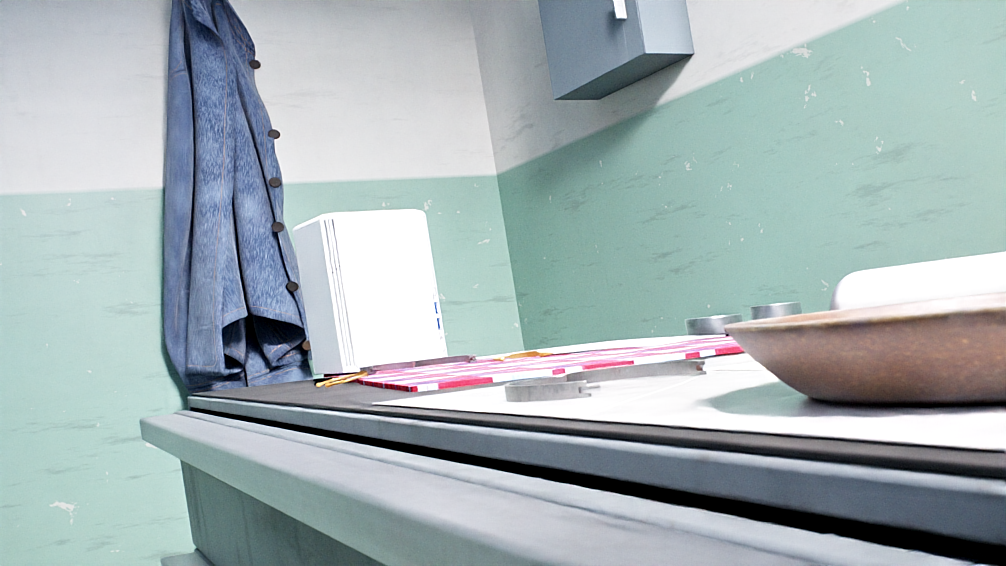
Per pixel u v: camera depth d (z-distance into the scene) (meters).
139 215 1.613
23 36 1.567
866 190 1.080
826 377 0.265
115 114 1.611
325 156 1.742
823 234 1.145
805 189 1.161
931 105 0.992
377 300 0.932
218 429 0.687
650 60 1.318
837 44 1.090
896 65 1.023
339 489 0.350
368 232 0.934
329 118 1.750
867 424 0.233
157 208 1.625
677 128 1.361
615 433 0.281
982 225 0.959
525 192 1.775
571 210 1.641
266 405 0.670
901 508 0.186
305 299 0.986
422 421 0.412
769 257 1.231
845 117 1.093
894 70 1.026
